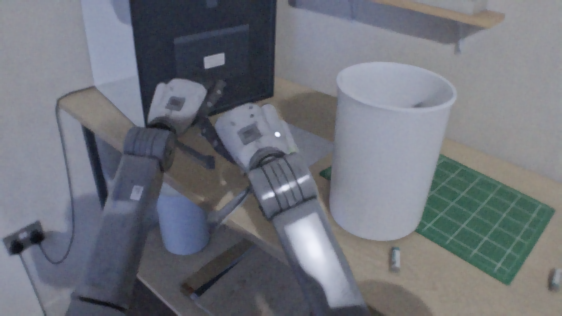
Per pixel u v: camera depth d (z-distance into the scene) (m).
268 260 1.545
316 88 1.350
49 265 1.420
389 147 0.626
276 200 0.542
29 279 1.367
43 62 1.154
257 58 1.154
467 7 0.829
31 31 1.090
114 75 1.312
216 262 1.540
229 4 1.016
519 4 0.856
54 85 1.210
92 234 1.535
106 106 1.170
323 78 1.315
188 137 1.034
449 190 0.877
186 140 1.021
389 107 0.590
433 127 0.616
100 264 0.603
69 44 1.199
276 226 0.542
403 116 0.594
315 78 1.336
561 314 0.592
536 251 0.720
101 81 1.290
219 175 0.899
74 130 1.323
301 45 1.320
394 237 0.734
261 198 0.539
